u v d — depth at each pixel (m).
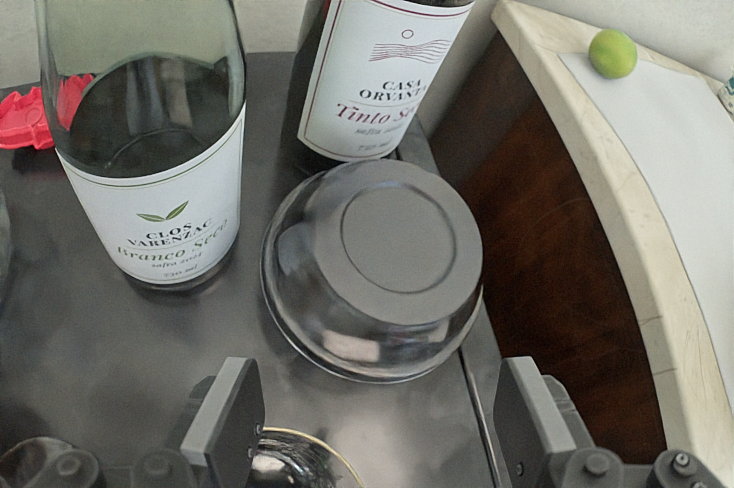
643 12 0.399
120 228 0.153
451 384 0.247
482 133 0.452
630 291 0.270
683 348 0.235
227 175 0.165
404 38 0.171
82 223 0.224
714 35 0.448
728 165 0.389
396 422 0.229
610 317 0.312
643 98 0.359
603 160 0.286
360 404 0.228
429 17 0.162
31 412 0.170
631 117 0.330
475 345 0.262
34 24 0.246
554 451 0.070
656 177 0.302
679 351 0.233
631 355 0.290
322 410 0.221
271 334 0.231
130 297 0.216
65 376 0.186
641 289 0.260
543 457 0.071
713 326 0.254
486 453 0.236
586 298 0.338
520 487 0.081
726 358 0.246
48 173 0.228
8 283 0.193
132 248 0.169
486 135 0.446
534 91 0.366
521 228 0.413
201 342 0.219
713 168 0.363
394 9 0.157
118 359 0.201
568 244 0.354
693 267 0.272
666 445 0.246
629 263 0.270
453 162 0.515
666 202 0.292
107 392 0.191
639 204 0.278
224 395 0.089
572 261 0.351
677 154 0.337
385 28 0.166
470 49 0.435
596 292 0.326
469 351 0.259
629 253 0.269
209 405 0.085
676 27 0.427
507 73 0.396
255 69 0.308
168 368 0.207
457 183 0.513
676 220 0.288
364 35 0.171
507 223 0.433
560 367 0.373
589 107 0.311
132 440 0.185
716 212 0.325
